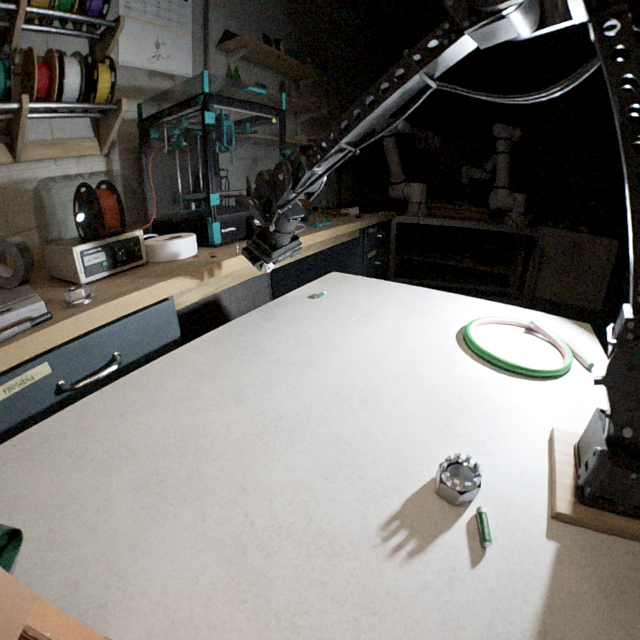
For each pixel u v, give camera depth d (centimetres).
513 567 20.7
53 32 58.3
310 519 27.4
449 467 30.1
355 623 18.2
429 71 28.8
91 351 51.8
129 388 46.2
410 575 21.7
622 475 20.5
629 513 20.7
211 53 119.9
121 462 32.4
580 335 60.7
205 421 40.2
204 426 39.3
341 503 29.1
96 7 60.5
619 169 234.2
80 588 18.2
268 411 42.5
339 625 18.1
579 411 38.3
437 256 347.9
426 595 19.8
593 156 244.8
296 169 47.3
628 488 20.3
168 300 66.6
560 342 54.8
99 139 90.3
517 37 22.5
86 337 50.5
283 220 55.8
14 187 70.9
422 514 27.3
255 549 24.3
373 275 187.3
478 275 365.9
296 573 22.3
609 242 233.5
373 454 35.2
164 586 20.1
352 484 31.3
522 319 69.3
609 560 18.6
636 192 17.9
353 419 40.9
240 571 22.2
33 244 81.4
